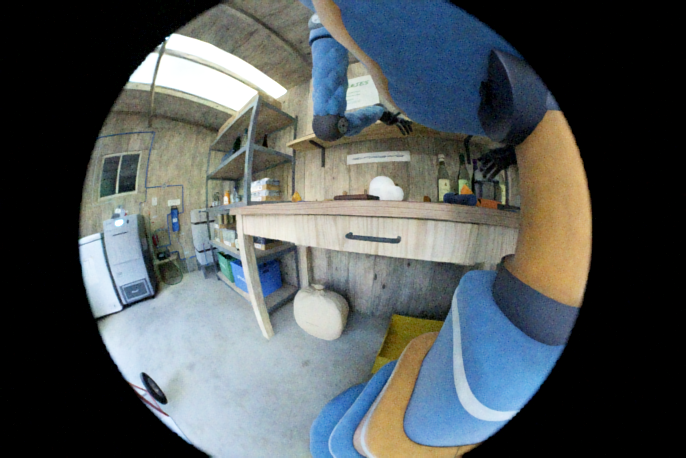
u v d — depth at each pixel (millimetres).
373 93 734
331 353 692
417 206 266
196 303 893
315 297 789
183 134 1025
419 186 755
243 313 962
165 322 484
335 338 775
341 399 302
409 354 163
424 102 101
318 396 397
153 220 890
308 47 544
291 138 1114
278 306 1050
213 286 1259
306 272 1134
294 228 458
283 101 1098
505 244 192
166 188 1023
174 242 1220
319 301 767
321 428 169
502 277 64
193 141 1226
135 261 462
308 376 518
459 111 86
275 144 1213
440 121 123
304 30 341
